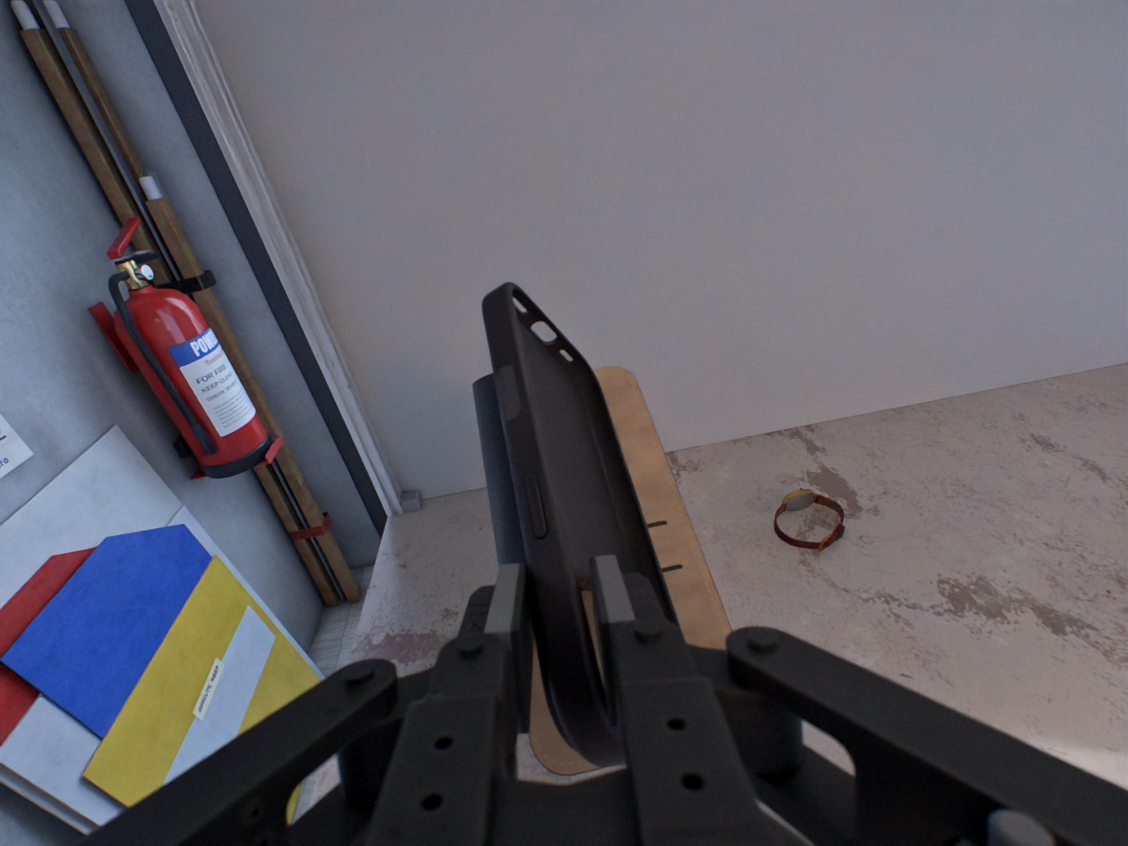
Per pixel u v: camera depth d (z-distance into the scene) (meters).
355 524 1.691
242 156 0.436
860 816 0.074
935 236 0.526
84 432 0.963
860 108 0.465
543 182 0.479
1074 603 0.396
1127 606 0.387
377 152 0.459
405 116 0.447
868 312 0.562
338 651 1.516
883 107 0.465
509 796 0.068
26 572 0.805
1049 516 0.463
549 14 0.418
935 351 0.591
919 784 0.066
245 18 0.408
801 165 0.485
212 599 1.117
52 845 0.773
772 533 0.505
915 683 0.371
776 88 0.453
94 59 1.057
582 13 0.419
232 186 1.182
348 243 0.495
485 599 0.130
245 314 1.332
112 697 0.864
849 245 0.525
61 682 0.797
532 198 0.485
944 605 0.414
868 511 0.505
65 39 1.011
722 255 0.522
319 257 0.499
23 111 0.974
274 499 1.466
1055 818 0.056
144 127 1.120
